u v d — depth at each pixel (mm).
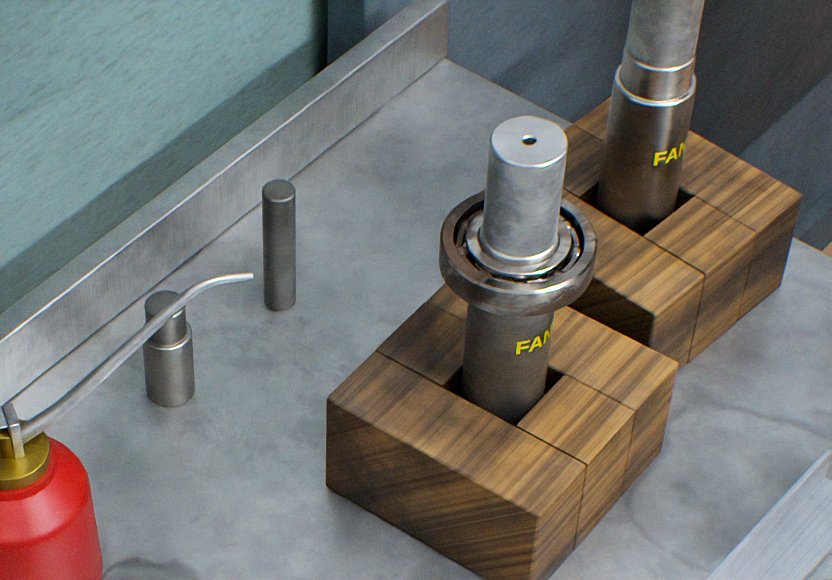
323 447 1236
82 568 1141
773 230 1250
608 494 1182
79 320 1278
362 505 1204
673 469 1219
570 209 1095
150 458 1234
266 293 1302
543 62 1748
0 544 1100
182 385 1247
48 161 1355
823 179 2460
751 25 2051
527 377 1133
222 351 1287
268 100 1518
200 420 1252
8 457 1094
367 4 1458
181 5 1379
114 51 1349
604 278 1212
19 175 1340
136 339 1068
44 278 1419
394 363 1174
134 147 1421
